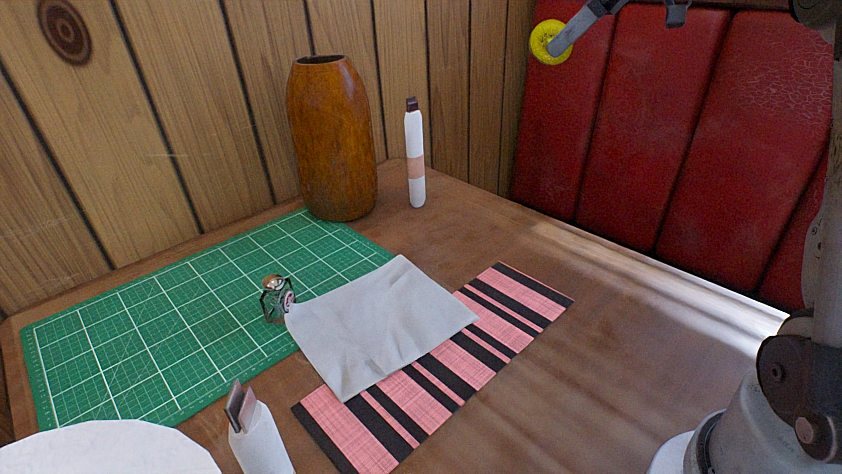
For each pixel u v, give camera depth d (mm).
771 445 239
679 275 611
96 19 557
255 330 552
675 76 930
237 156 753
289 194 854
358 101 674
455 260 662
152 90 629
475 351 510
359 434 429
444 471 398
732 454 266
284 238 727
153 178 674
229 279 641
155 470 124
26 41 520
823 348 181
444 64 1008
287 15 721
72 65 557
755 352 494
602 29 1008
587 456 403
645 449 406
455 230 731
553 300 576
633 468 392
